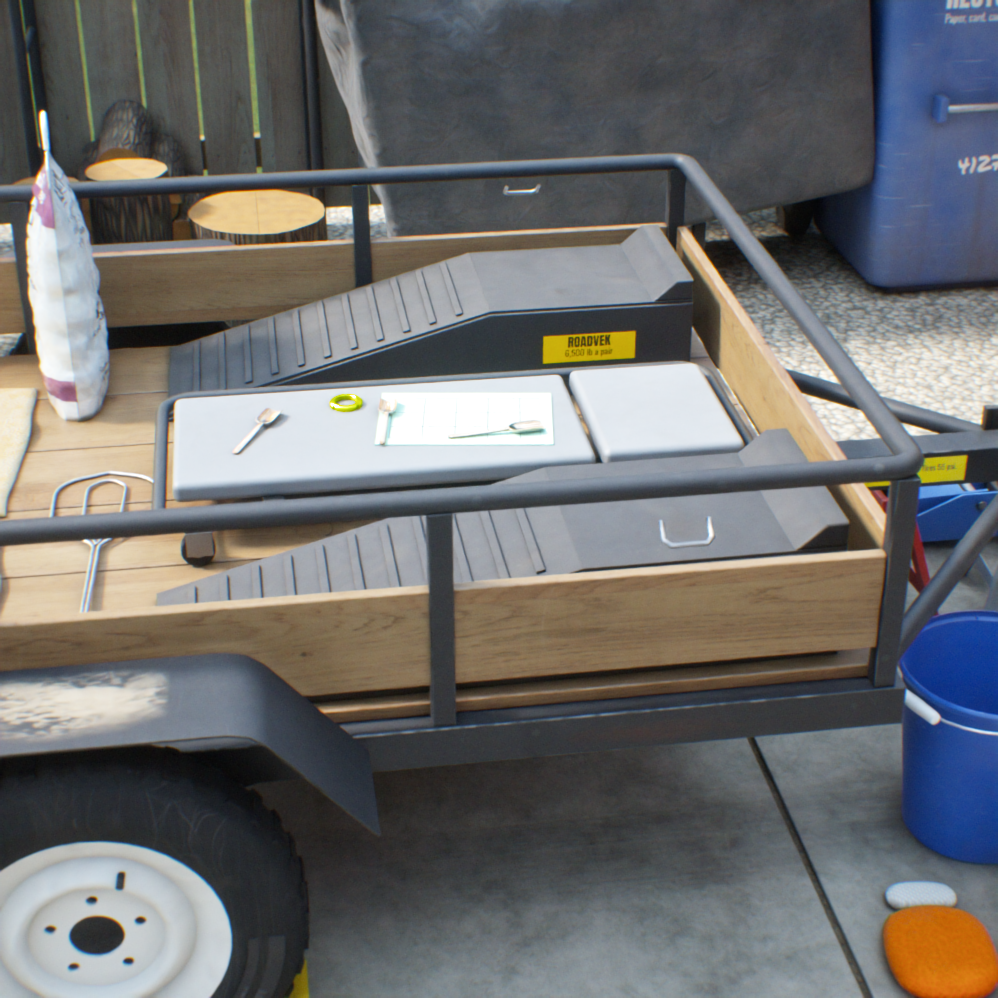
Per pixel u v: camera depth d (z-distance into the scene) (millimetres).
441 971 2498
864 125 4413
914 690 2614
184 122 4956
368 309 3130
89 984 2222
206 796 2100
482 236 3259
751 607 2255
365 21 4055
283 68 4925
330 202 5130
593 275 3125
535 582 2191
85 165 4755
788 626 2278
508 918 2592
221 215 4351
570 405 2805
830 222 4898
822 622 2283
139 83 4885
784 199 4475
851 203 4708
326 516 2092
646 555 2277
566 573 2249
